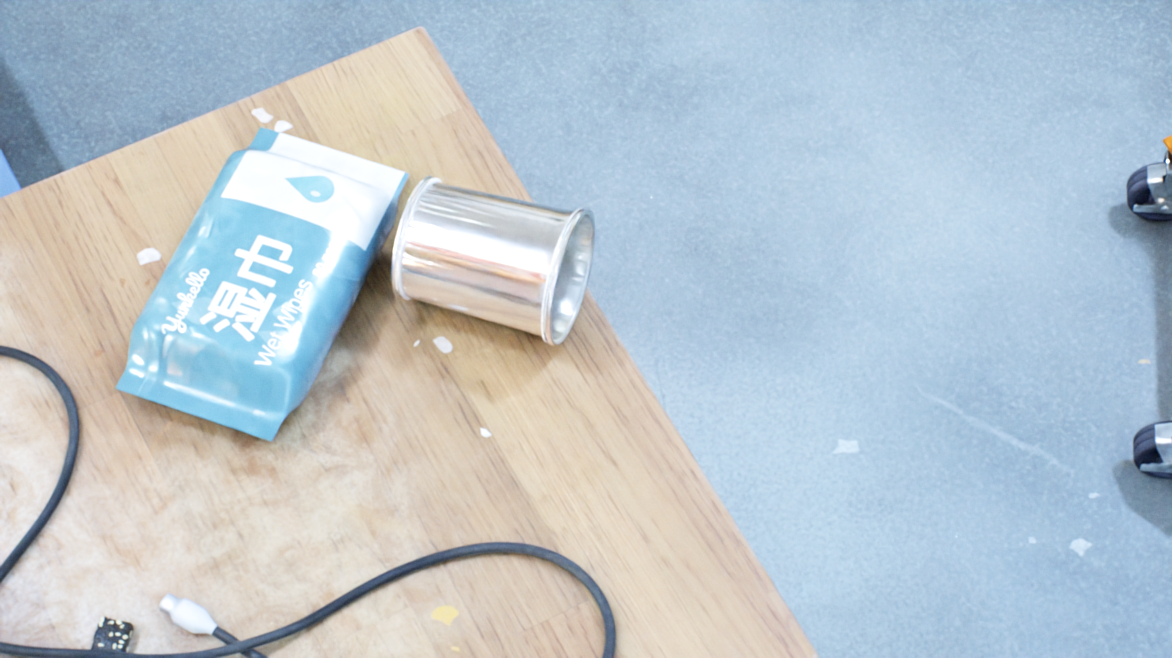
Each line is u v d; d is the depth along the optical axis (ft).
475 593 5.050
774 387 8.251
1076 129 8.755
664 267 8.483
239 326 5.162
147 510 5.145
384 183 5.447
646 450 5.209
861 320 8.377
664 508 5.142
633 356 8.311
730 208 8.599
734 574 5.068
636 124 8.774
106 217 5.498
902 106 8.807
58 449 5.216
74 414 5.231
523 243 5.154
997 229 8.552
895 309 8.397
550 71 8.888
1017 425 8.178
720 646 4.991
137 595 5.051
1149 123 8.766
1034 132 8.750
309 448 5.214
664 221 8.574
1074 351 8.315
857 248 8.517
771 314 8.390
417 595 5.048
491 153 5.579
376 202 5.344
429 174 5.552
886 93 8.835
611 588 5.054
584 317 5.368
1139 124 8.764
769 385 8.255
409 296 5.288
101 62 8.912
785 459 8.119
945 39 8.950
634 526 5.122
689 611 5.029
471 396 5.274
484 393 5.277
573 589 5.053
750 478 8.086
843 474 8.092
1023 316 8.382
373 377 5.297
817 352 8.316
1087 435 8.159
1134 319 8.374
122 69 8.897
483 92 8.844
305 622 4.991
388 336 5.347
